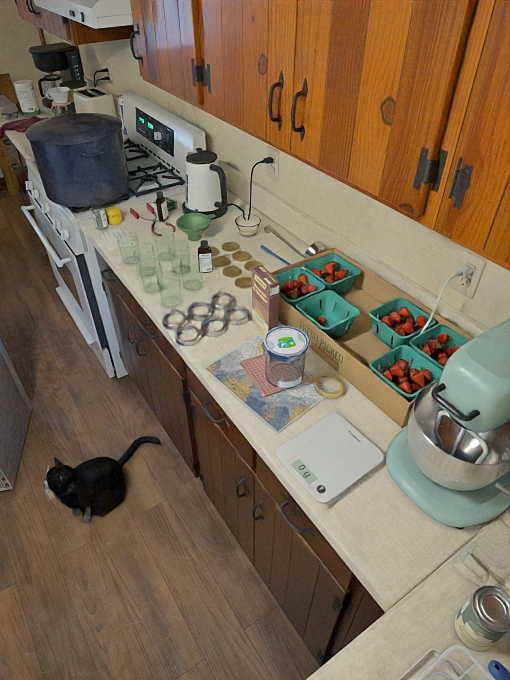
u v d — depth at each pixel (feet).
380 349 4.211
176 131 6.618
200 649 5.063
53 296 9.810
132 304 5.619
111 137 5.813
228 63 3.839
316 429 3.503
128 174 6.491
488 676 2.044
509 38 2.023
